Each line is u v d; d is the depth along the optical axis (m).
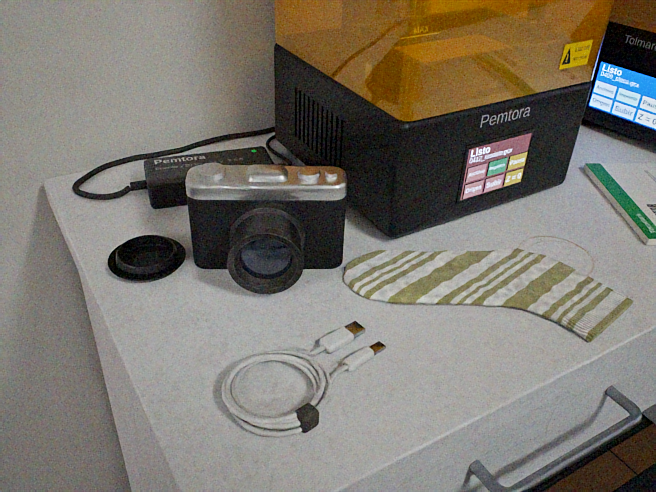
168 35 0.651
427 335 0.472
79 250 0.545
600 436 0.514
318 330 0.473
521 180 0.610
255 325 0.475
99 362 0.822
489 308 0.501
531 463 0.558
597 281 0.523
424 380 0.435
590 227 0.606
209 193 0.487
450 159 0.542
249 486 0.362
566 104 0.587
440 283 0.513
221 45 0.686
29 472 0.857
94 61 0.626
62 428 0.847
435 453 0.403
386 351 0.457
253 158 0.630
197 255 0.522
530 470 0.566
